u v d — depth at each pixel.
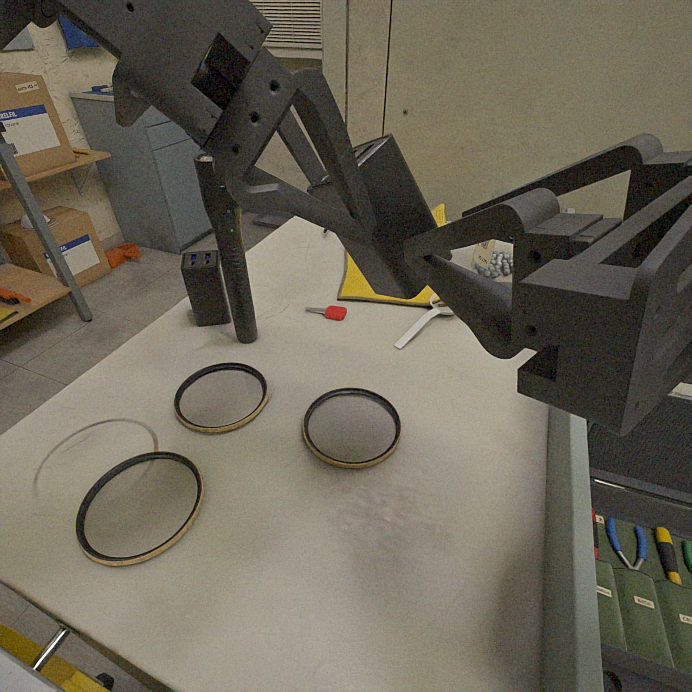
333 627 0.237
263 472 0.316
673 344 0.096
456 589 0.253
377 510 0.292
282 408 0.367
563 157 0.625
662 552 0.697
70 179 2.283
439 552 0.270
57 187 2.230
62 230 2.076
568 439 0.284
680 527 0.738
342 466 0.315
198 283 0.426
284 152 2.750
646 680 0.578
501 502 0.298
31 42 1.944
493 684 0.218
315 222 0.172
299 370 0.406
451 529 0.282
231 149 0.141
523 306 0.094
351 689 0.216
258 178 0.162
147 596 0.249
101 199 2.483
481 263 0.537
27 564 0.264
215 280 0.428
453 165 0.693
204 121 0.110
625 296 0.077
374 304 0.499
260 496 0.300
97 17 0.137
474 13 0.567
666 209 0.110
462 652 0.228
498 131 0.638
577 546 0.225
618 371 0.083
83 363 1.775
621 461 0.739
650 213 0.110
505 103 0.614
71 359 1.795
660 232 0.112
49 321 2.012
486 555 0.269
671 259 0.075
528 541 0.276
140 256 2.433
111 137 2.218
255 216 2.958
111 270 2.393
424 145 0.692
